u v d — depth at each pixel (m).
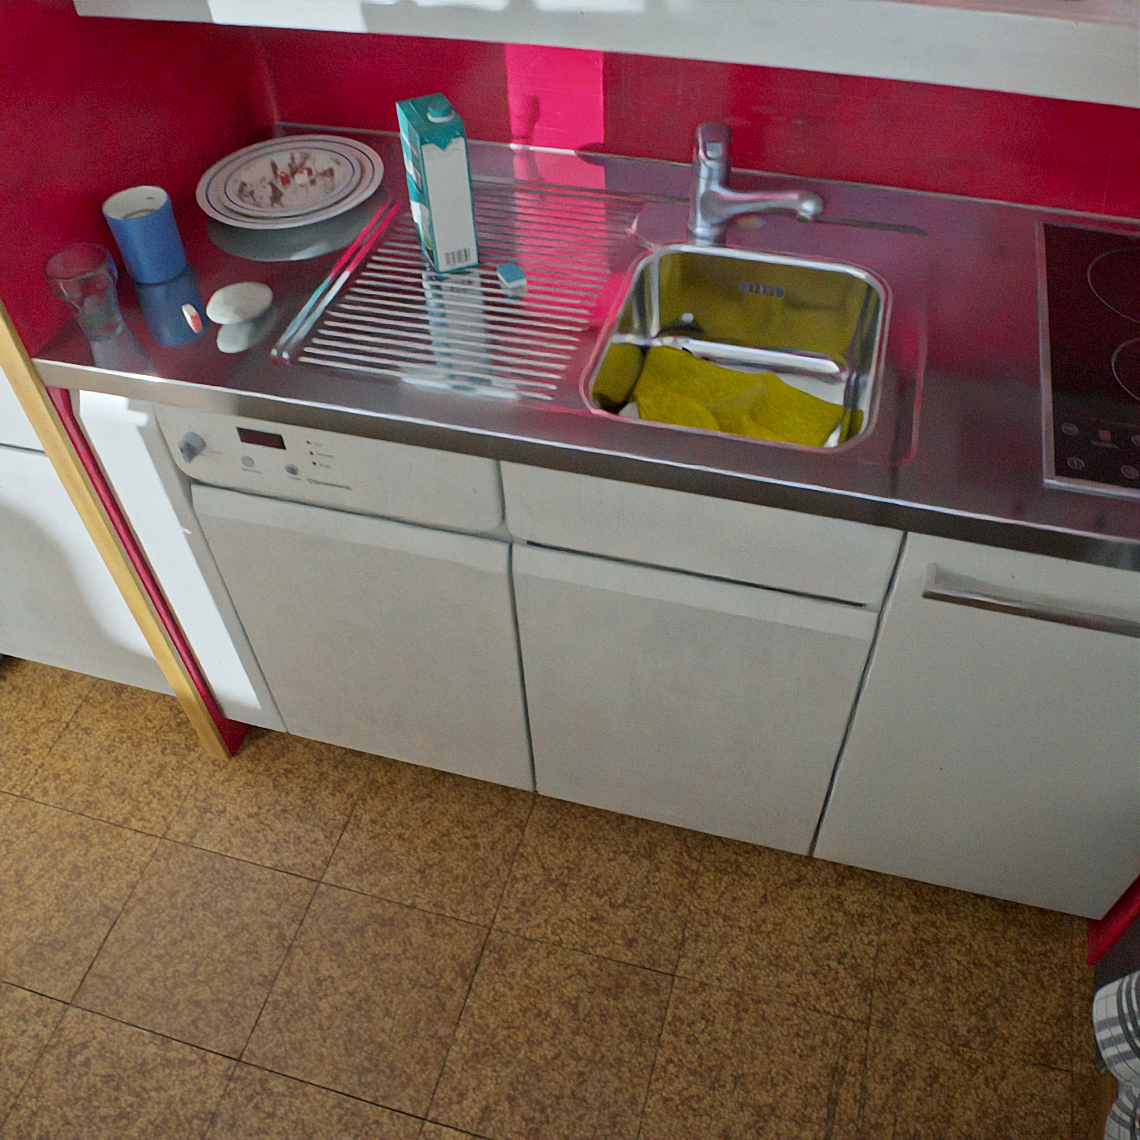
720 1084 1.518
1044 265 1.298
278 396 1.172
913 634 1.201
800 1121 1.481
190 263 1.360
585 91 1.454
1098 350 1.183
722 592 1.250
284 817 1.827
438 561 1.341
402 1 1.083
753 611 1.251
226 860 1.775
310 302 1.295
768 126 1.420
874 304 1.310
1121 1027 0.926
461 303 1.294
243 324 1.265
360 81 1.532
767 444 1.098
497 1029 1.580
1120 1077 0.945
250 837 1.803
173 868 1.767
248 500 1.373
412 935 1.681
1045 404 1.122
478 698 1.558
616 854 1.766
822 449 1.097
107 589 1.662
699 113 1.433
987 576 1.103
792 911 1.690
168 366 1.215
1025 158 1.355
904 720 1.322
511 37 1.082
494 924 1.690
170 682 1.735
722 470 1.073
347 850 1.783
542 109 1.491
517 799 1.840
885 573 1.141
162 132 1.389
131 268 1.316
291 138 1.534
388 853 1.778
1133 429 1.093
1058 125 1.312
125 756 1.916
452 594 1.385
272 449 1.267
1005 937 1.649
